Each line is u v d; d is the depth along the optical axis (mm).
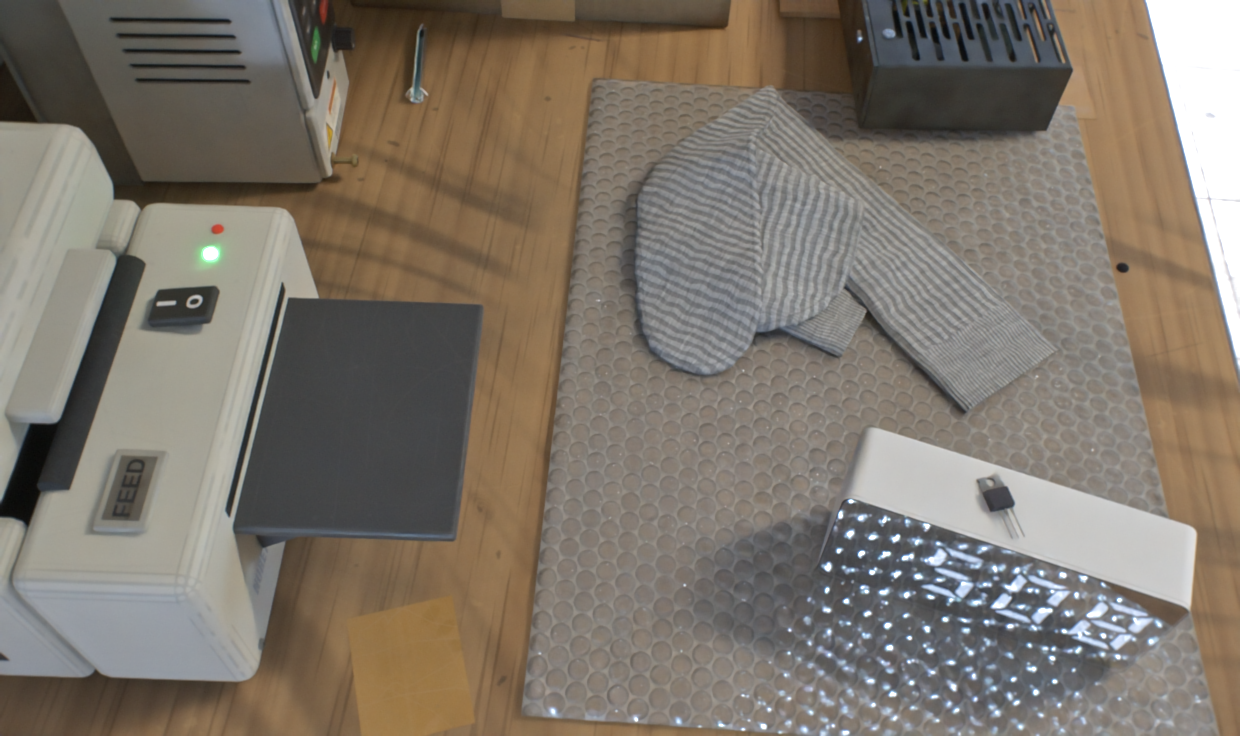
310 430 473
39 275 438
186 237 501
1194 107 1877
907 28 723
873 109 677
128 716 488
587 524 543
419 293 619
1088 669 507
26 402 417
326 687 496
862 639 513
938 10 711
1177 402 588
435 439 471
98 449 441
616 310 615
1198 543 543
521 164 674
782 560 534
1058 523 461
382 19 745
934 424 578
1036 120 684
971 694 500
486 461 561
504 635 511
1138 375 597
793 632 514
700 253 611
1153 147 692
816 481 558
